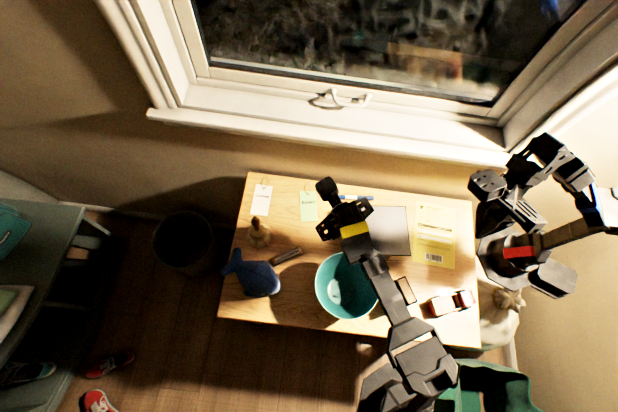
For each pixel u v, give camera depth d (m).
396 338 0.649
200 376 1.610
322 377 1.650
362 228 0.729
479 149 0.960
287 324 1.028
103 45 0.761
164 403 1.558
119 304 1.704
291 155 1.108
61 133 1.143
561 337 1.420
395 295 0.687
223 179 1.333
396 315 0.672
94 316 1.640
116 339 1.643
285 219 1.154
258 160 1.163
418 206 1.209
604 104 0.765
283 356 1.672
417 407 0.700
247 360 1.653
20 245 1.338
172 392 1.576
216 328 1.697
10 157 1.365
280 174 1.240
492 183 0.582
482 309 1.429
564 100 0.763
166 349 1.643
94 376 1.559
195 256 1.822
